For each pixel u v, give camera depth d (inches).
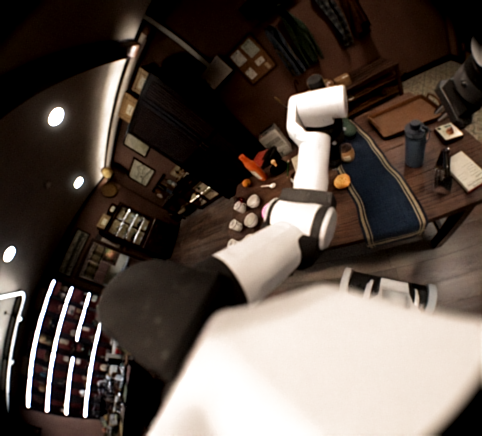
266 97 67.96
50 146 40.03
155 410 44.75
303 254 8.60
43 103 24.59
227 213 106.55
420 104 14.17
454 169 9.11
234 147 74.04
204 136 70.00
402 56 29.98
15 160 24.04
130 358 47.10
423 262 23.06
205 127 65.80
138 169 125.06
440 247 20.60
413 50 24.86
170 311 3.79
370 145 21.29
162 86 49.00
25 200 36.46
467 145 7.63
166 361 2.50
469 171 7.32
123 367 49.08
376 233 16.20
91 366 71.26
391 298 12.62
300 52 44.45
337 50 40.62
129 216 146.97
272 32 40.02
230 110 76.90
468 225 15.55
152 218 156.72
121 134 92.91
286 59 48.75
